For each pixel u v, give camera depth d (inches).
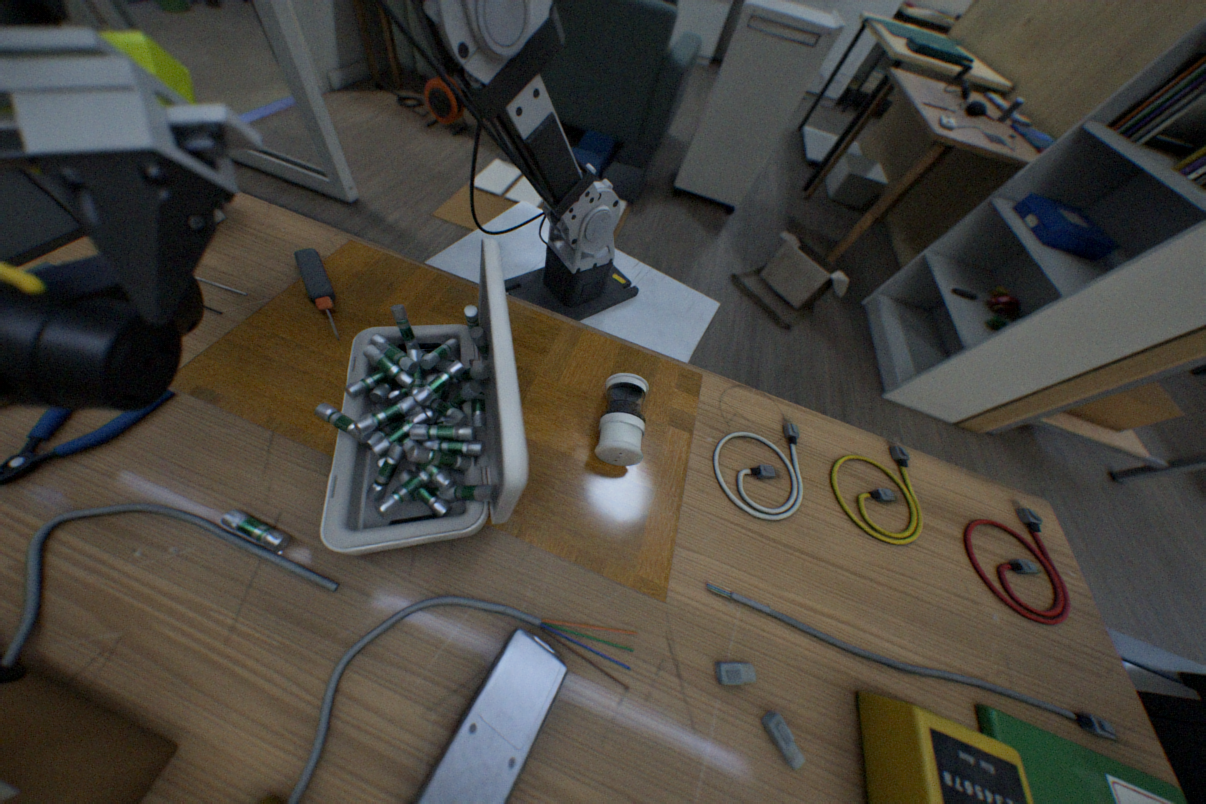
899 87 70.06
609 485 13.59
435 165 81.10
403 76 105.63
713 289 71.40
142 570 10.11
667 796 9.22
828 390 60.69
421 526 10.52
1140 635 45.17
